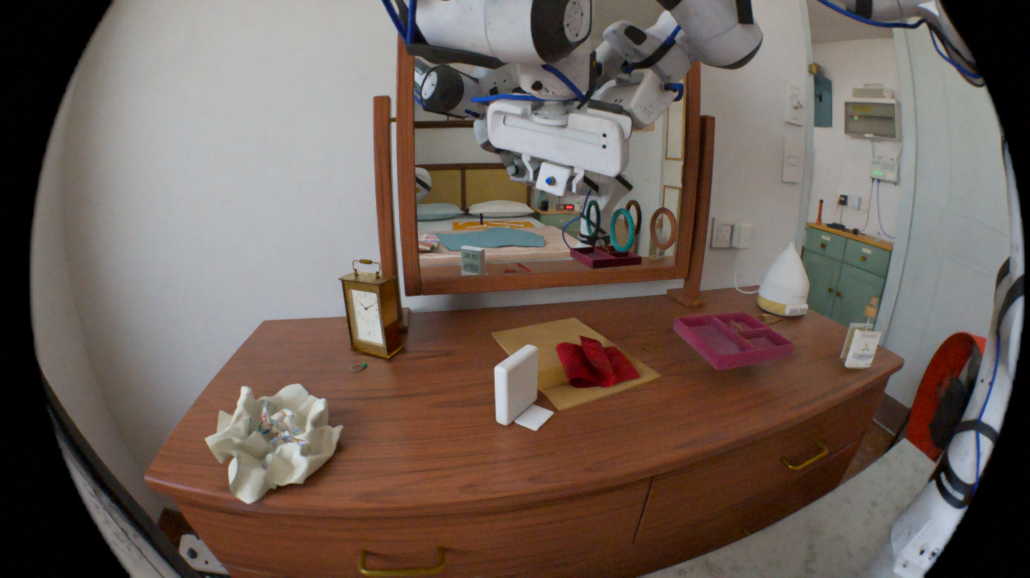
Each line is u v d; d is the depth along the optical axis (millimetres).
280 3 519
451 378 521
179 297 628
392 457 365
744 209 873
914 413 919
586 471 356
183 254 608
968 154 739
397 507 307
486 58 335
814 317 711
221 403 406
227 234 626
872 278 1466
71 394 426
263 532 306
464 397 479
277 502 281
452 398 476
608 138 440
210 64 515
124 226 542
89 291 536
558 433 414
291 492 295
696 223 745
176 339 648
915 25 219
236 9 493
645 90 427
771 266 749
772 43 758
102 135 454
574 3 292
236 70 538
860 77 1489
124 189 521
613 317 733
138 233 560
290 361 534
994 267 656
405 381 508
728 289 894
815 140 1960
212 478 282
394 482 331
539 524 376
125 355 611
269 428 372
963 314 861
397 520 333
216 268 637
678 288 857
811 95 821
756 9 721
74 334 499
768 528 360
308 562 332
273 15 524
